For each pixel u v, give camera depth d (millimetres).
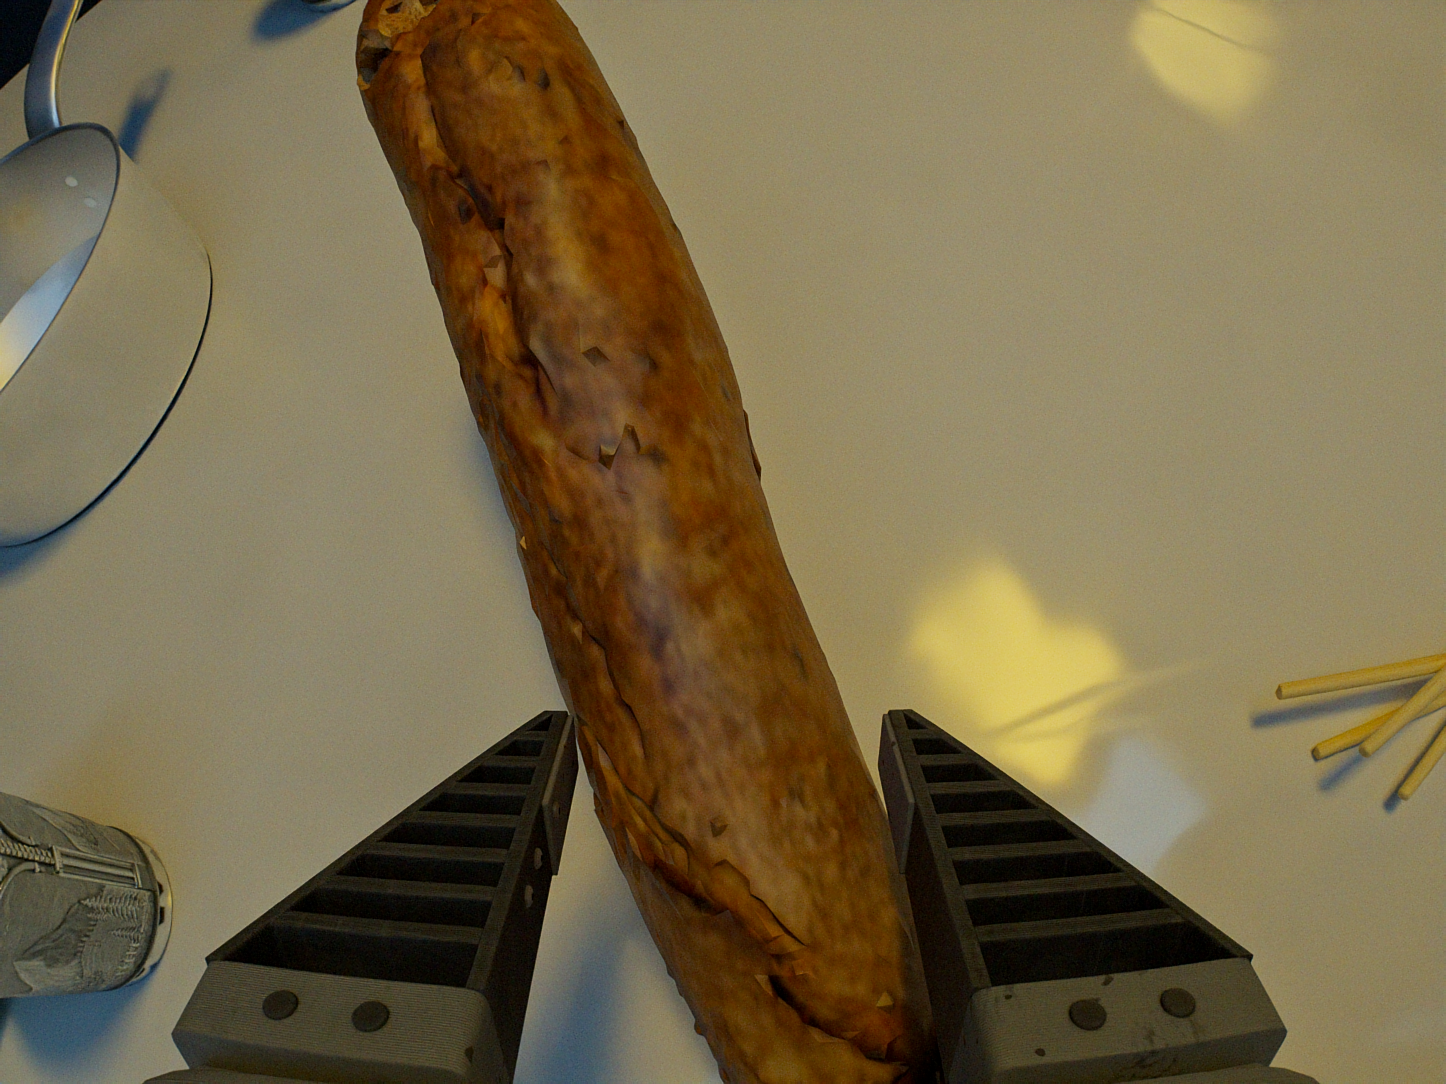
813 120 350
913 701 255
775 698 152
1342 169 293
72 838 242
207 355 375
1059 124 326
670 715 149
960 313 301
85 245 431
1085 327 289
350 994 98
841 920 145
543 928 251
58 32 364
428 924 111
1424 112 296
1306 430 259
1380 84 305
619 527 155
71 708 318
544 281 160
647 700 151
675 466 158
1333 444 255
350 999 97
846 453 289
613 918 248
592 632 157
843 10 376
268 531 327
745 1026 144
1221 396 270
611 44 398
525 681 282
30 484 324
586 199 163
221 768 292
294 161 418
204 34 511
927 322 302
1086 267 298
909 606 266
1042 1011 95
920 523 275
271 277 385
